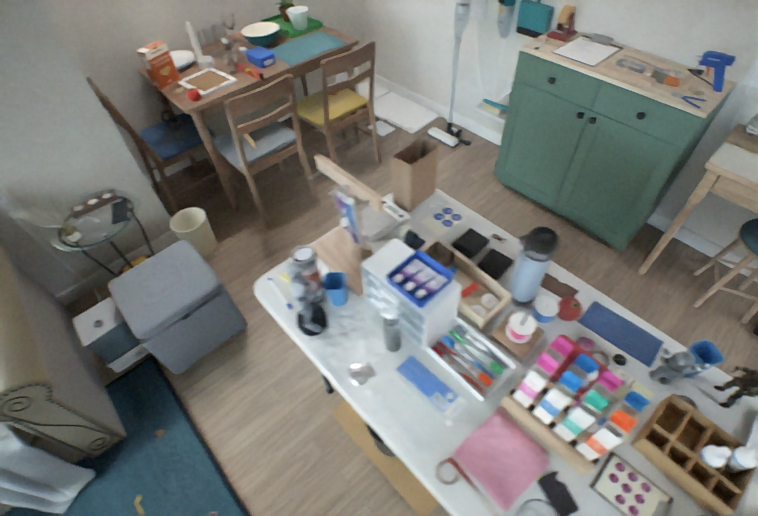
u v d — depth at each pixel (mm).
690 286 2046
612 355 1036
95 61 2138
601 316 1109
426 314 942
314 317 1137
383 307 1156
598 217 2143
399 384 1010
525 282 1066
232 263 2261
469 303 1152
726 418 916
